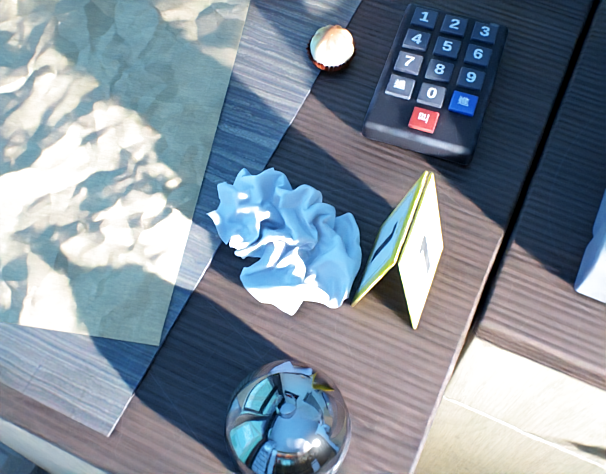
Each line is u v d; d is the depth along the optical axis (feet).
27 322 1.703
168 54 2.079
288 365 1.534
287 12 2.155
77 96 2.013
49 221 1.829
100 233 1.811
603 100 2.001
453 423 2.407
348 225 1.805
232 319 1.714
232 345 1.684
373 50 2.094
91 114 1.983
